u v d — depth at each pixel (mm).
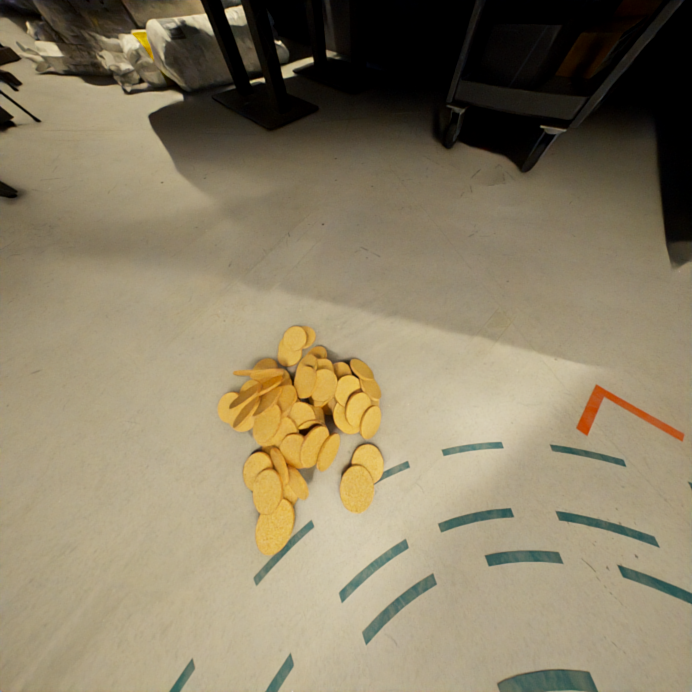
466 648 263
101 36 1205
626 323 449
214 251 613
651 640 268
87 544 323
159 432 386
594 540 300
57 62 1275
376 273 547
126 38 1147
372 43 1342
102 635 285
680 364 407
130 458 369
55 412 413
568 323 454
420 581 285
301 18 1567
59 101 1140
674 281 493
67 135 976
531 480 330
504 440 355
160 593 295
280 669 262
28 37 1579
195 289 546
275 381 370
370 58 1395
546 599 278
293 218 675
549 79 698
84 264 603
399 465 344
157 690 265
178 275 572
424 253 575
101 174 831
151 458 367
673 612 277
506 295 496
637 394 384
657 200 623
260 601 285
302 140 938
